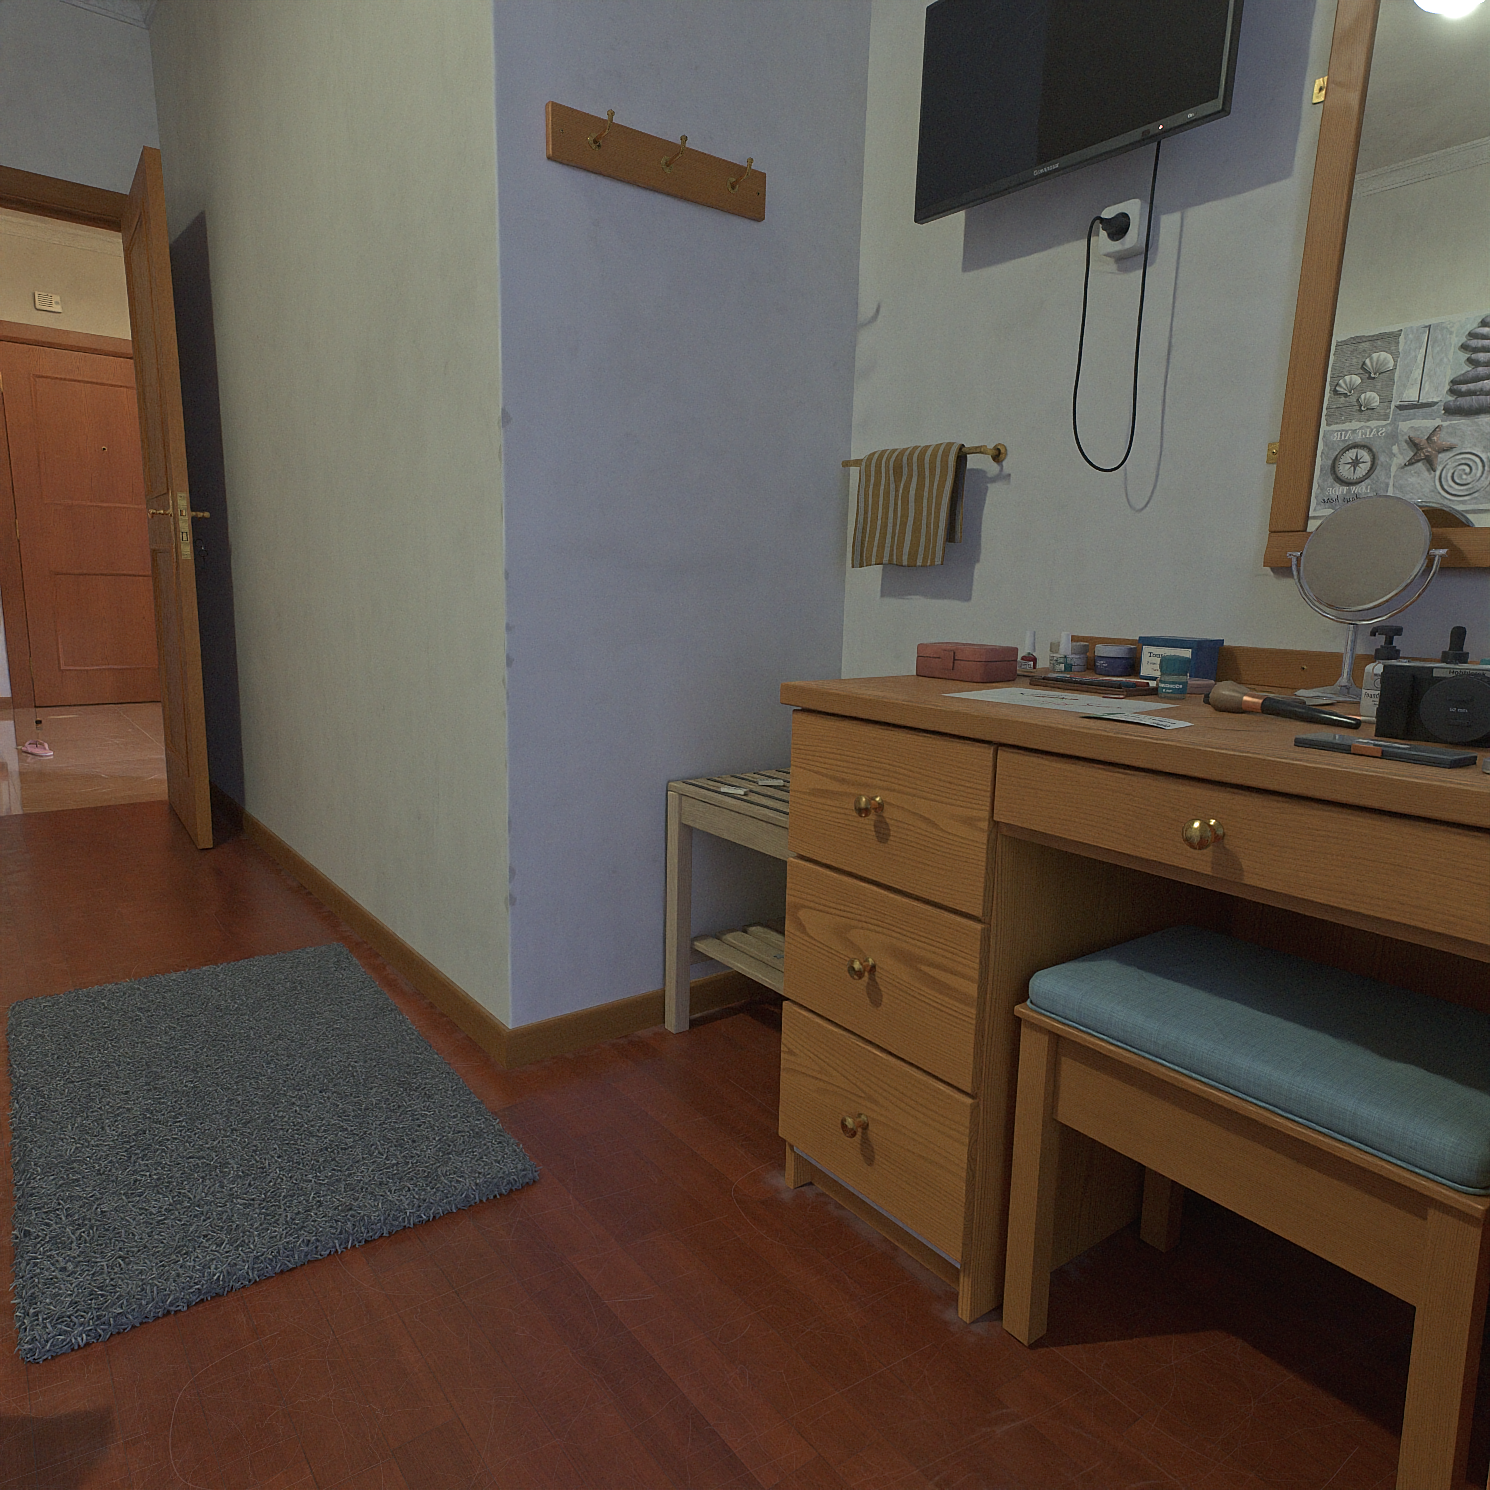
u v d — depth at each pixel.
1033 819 1.095
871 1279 1.331
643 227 1.789
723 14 1.824
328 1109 1.674
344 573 2.412
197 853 3.188
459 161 1.723
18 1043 1.880
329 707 2.601
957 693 1.308
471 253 1.718
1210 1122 1.031
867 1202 1.387
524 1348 1.203
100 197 3.483
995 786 1.144
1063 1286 1.331
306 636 2.712
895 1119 1.303
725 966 2.152
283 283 2.587
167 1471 1.045
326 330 2.355
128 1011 2.031
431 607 1.998
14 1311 1.259
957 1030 1.207
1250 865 0.915
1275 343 1.467
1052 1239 1.347
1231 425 1.523
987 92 1.668
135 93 3.516
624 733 1.916
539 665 1.790
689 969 2.010
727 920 2.137
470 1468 1.048
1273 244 1.461
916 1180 1.283
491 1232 1.406
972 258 1.868
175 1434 1.087
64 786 4.079
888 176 2.012
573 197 1.705
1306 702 1.261
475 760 1.889
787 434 2.044
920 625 2.036
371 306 2.113
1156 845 0.985
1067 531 1.754
